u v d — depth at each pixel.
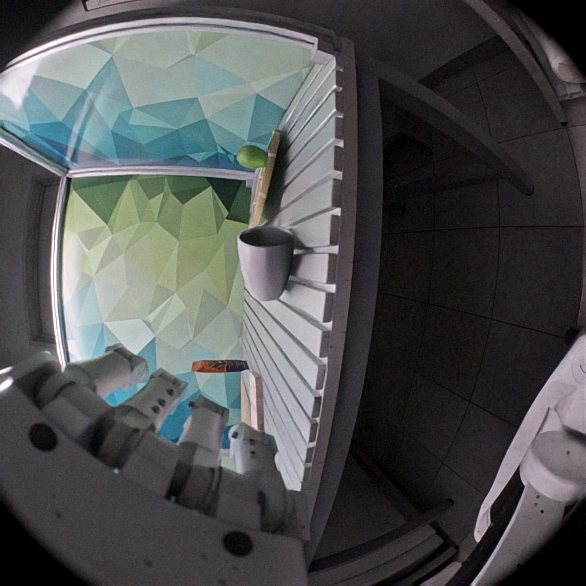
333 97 0.246
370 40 0.620
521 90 0.396
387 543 0.485
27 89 0.165
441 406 0.837
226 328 0.986
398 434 1.054
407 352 1.090
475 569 0.071
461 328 0.802
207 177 0.888
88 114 0.363
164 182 0.836
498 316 0.646
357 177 0.274
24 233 0.747
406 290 1.129
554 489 0.100
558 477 0.106
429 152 0.932
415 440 0.936
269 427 0.505
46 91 0.209
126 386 0.072
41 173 0.735
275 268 0.340
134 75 0.286
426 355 0.969
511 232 0.593
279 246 0.323
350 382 0.305
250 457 0.063
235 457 0.069
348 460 1.170
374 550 0.467
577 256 0.357
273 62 0.309
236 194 0.933
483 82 0.541
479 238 0.729
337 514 0.782
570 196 0.353
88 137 0.471
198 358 0.962
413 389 1.016
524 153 0.484
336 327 0.276
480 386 0.677
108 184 0.757
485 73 0.511
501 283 0.640
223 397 1.013
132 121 0.456
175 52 0.253
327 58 0.243
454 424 0.750
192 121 0.508
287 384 0.392
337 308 0.274
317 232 0.291
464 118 0.337
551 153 0.381
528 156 0.472
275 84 0.376
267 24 0.199
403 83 0.283
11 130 0.252
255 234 0.383
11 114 0.198
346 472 1.071
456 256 0.840
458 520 0.539
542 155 0.417
